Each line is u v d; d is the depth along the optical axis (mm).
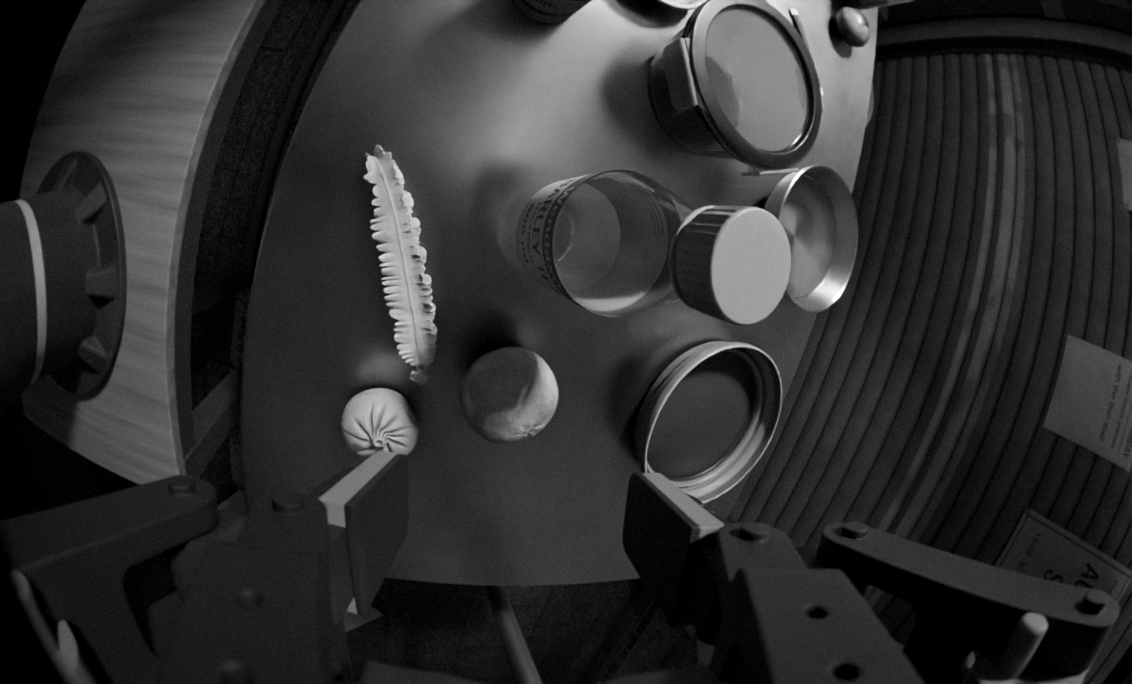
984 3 647
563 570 395
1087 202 510
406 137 229
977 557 717
